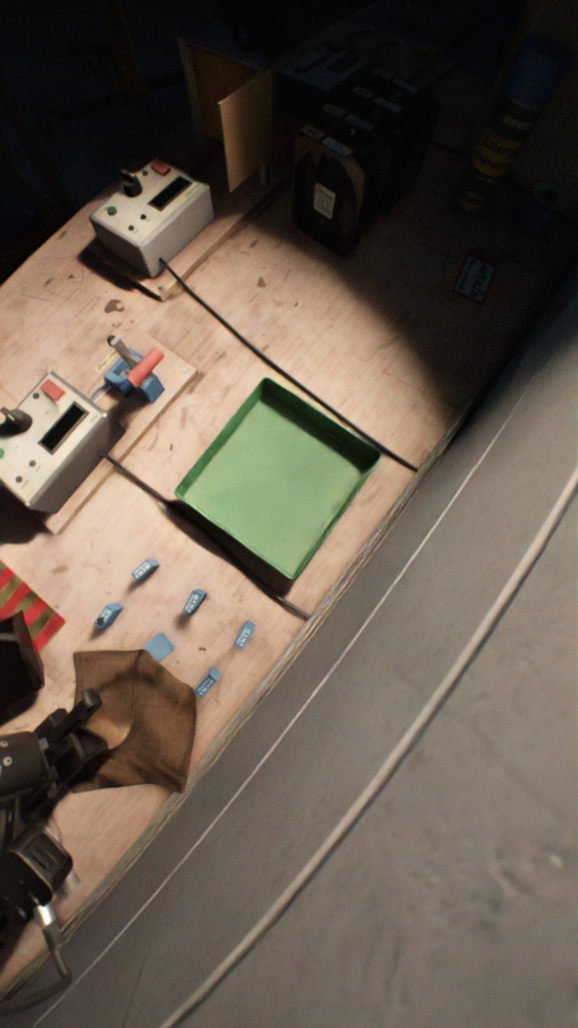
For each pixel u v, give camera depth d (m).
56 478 0.354
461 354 0.436
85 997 0.192
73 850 0.356
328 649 0.301
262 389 0.413
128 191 0.392
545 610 0.114
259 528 0.401
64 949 0.322
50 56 1.567
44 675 0.363
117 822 0.360
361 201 0.369
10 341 0.440
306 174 0.478
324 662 0.286
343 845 0.119
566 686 0.088
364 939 0.084
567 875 0.058
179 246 0.435
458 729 0.113
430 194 0.474
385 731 0.148
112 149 1.435
